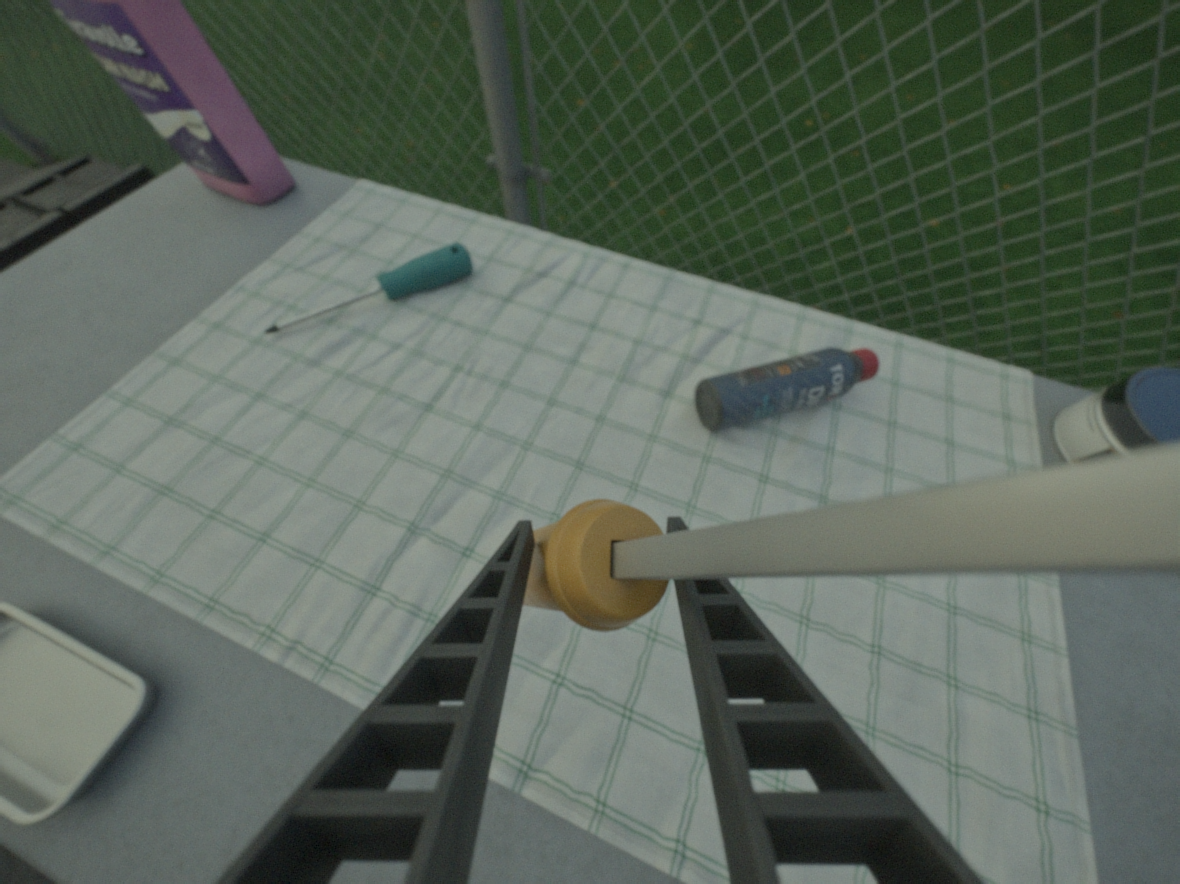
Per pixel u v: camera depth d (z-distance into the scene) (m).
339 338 0.409
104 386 0.377
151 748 0.253
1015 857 0.238
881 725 0.267
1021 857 0.238
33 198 1.399
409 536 0.317
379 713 0.066
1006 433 0.375
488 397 0.380
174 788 0.244
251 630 0.284
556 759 0.254
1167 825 0.247
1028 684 0.280
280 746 0.255
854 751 0.058
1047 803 0.250
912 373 0.405
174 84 0.395
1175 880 0.236
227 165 0.461
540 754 0.255
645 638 0.287
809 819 0.052
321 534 0.317
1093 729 0.269
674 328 0.426
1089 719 0.272
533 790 0.247
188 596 0.294
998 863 0.237
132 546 0.309
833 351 0.352
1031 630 0.296
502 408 0.375
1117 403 0.330
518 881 0.229
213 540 0.313
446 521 0.324
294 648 0.280
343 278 0.449
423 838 0.051
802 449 0.362
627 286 0.454
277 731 0.258
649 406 0.379
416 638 0.284
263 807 0.241
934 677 0.280
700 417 0.365
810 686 0.067
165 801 0.242
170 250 0.465
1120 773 0.259
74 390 0.374
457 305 0.434
